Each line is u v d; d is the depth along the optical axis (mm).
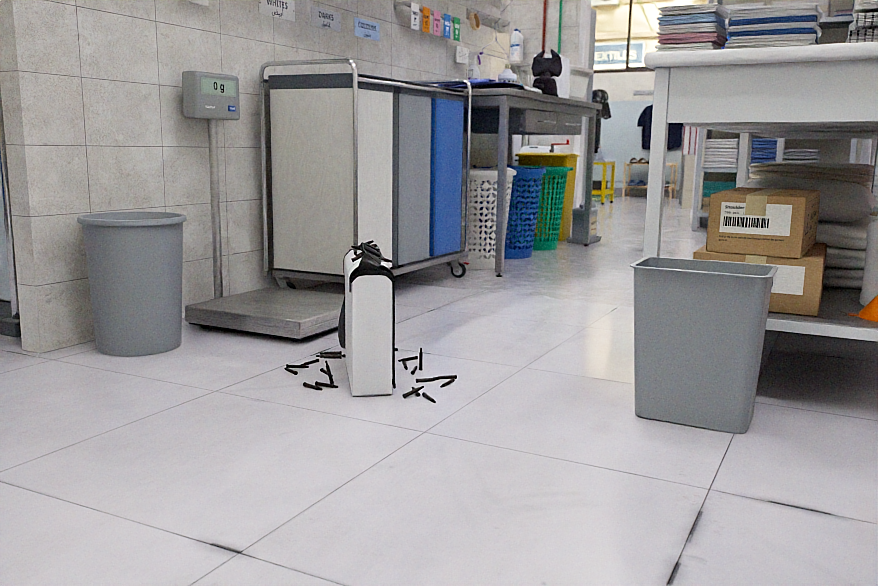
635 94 10213
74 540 1277
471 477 1532
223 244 3009
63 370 2202
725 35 1993
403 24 4017
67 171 2393
